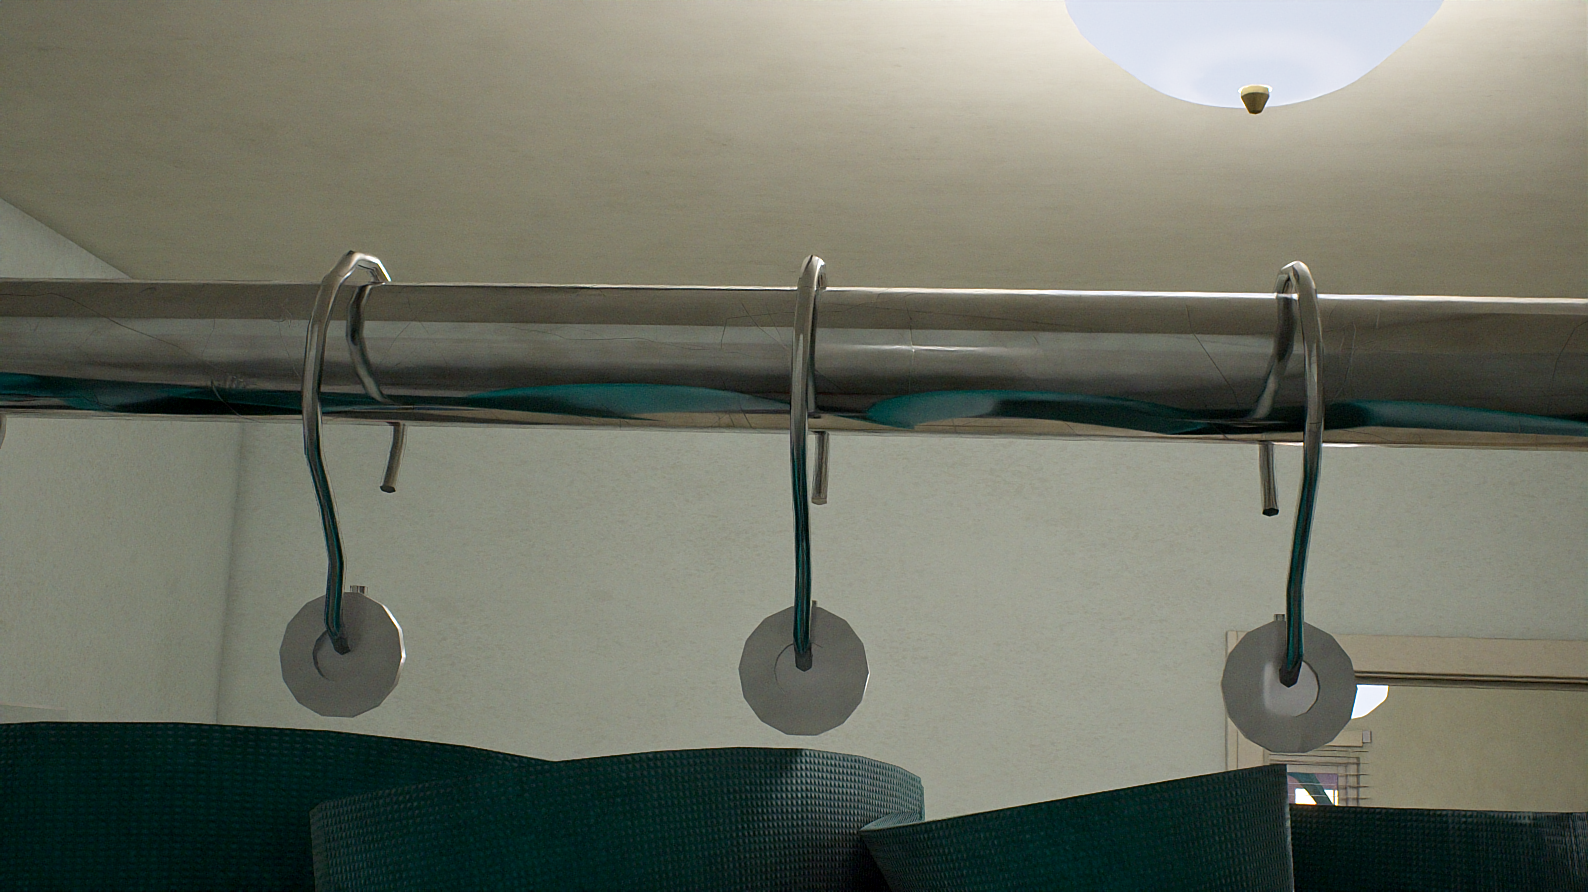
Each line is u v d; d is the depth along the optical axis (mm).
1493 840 300
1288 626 297
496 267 2515
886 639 2901
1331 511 2871
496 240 2386
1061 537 2904
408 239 2397
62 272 2443
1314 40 1340
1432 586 2836
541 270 2521
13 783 296
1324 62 1368
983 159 2005
